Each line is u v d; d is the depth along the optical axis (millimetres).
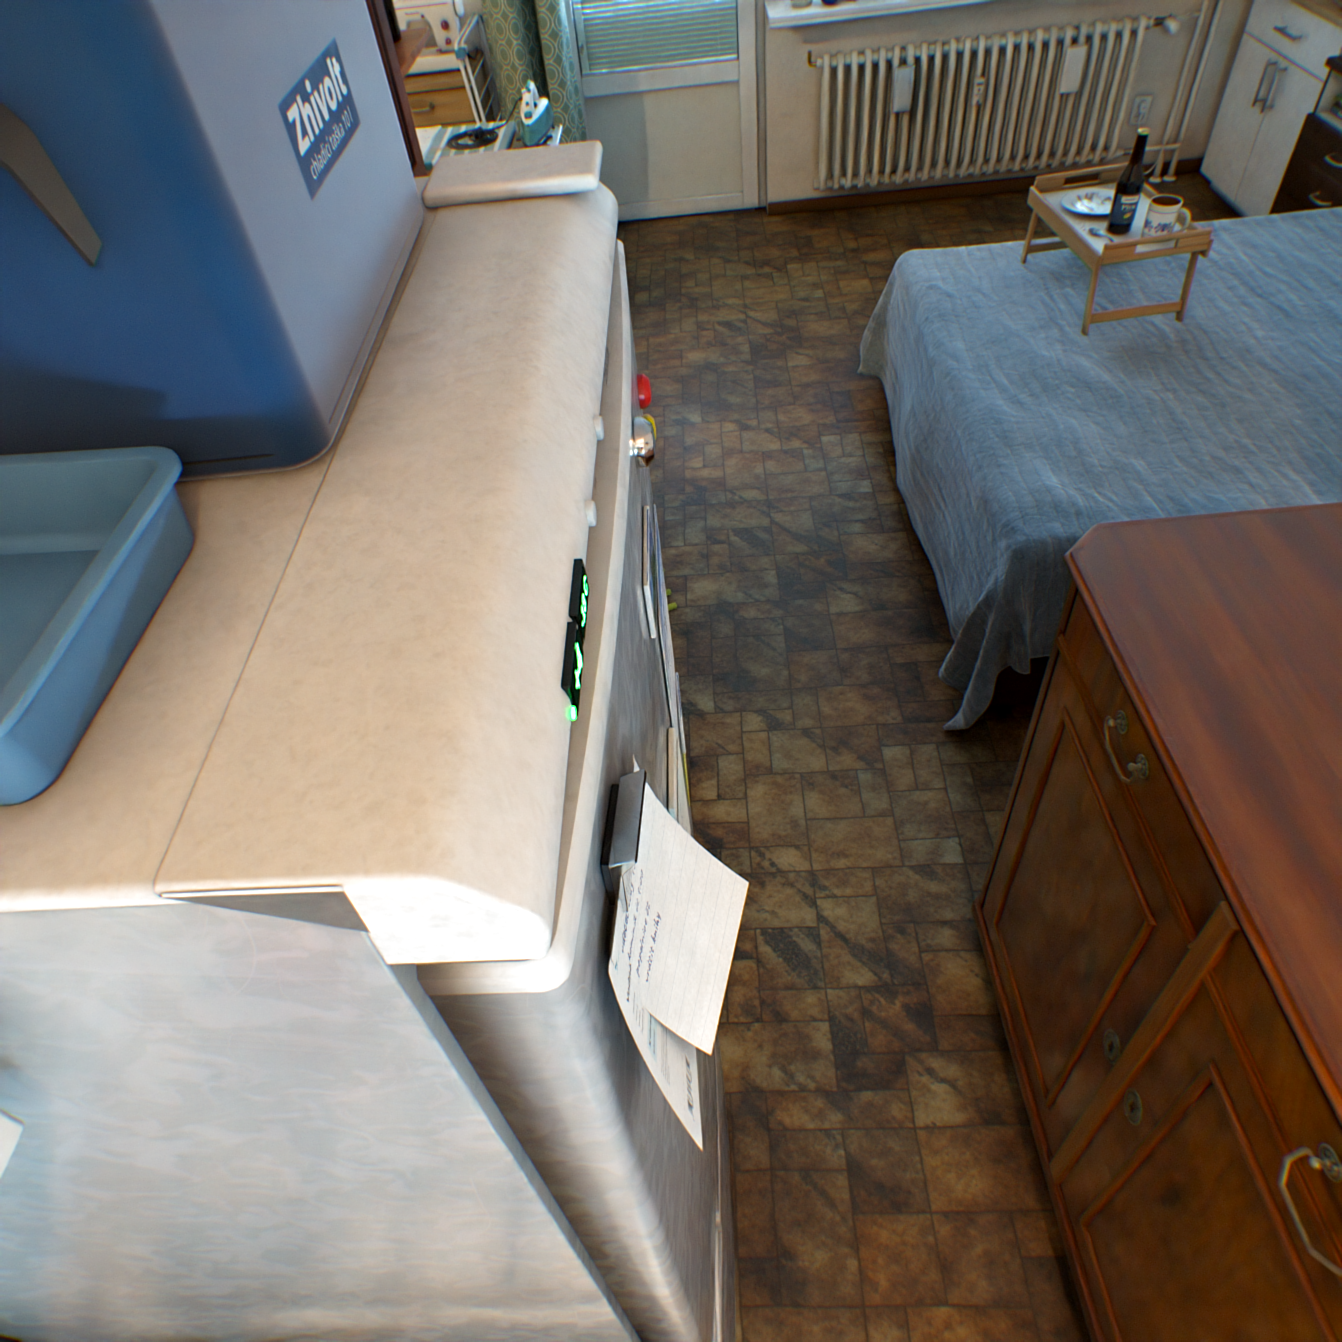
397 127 585
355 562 389
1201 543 1248
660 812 491
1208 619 1155
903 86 4162
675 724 829
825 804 2309
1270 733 1033
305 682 344
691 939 497
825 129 4327
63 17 310
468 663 345
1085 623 1257
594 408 511
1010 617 2170
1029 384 2541
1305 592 1169
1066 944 1425
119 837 306
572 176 636
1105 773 1231
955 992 1960
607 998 411
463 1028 359
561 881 345
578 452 471
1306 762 1003
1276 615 1148
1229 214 4231
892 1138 1783
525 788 326
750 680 2610
